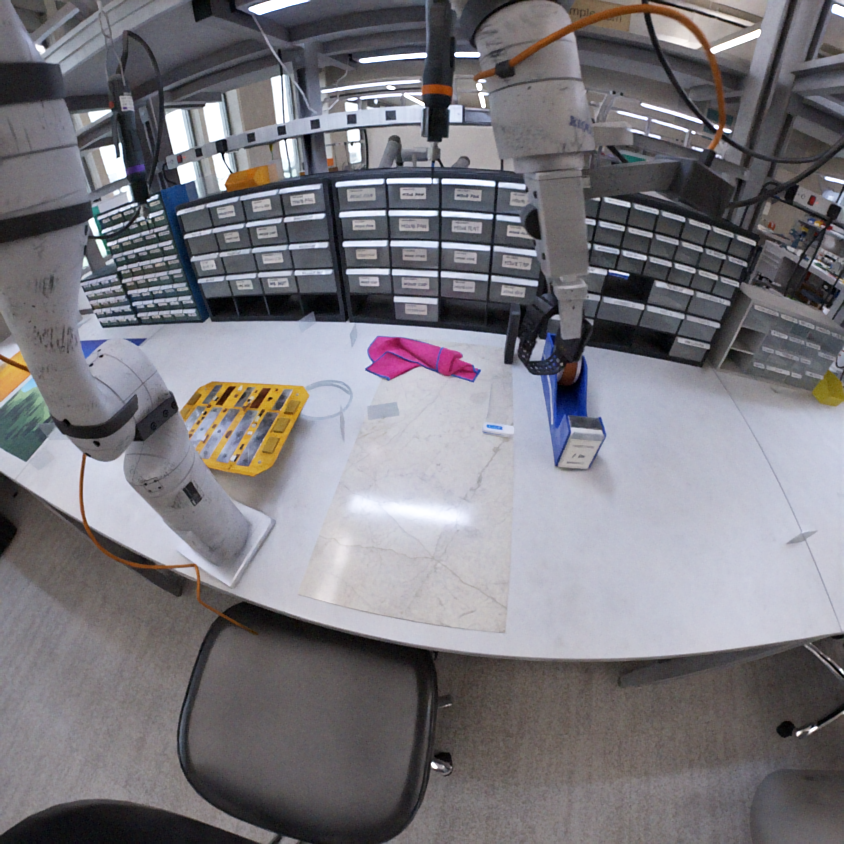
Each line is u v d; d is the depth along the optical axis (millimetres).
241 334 918
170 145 748
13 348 1113
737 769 571
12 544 1128
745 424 632
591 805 609
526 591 422
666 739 711
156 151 371
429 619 398
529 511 511
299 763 391
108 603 1031
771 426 624
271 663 516
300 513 513
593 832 547
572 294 246
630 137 187
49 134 95
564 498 525
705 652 323
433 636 384
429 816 632
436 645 376
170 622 1027
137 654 909
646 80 3689
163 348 901
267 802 329
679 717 753
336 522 500
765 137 463
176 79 515
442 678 962
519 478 556
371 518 505
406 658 525
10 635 808
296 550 468
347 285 846
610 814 577
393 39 563
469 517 505
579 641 365
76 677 779
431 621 396
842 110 344
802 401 696
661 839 487
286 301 1018
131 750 653
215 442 538
